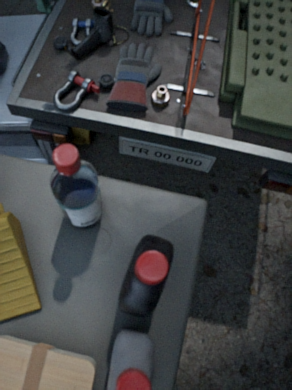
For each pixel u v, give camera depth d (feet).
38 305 1.866
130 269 1.455
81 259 2.012
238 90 2.752
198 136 2.812
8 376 1.558
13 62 3.861
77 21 3.258
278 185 2.883
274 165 2.811
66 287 1.949
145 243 1.475
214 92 2.972
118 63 3.061
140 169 4.953
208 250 4.461
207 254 4.440
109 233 2.071
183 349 3.983
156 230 2.072
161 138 2.900
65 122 3.059
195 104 2.946
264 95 2.671
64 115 2.948
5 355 1.598
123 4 3.495
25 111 3.048
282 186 2.880
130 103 2.824
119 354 1.299
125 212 2.122
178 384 3.823
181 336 1.830
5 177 2.237
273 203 4.697
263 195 4.732
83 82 2.910
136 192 2.173
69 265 1.999
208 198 4.751
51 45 3.271
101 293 1.931
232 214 4.649
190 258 1.999
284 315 4.093
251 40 2.892
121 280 1.958
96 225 2.093
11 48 3.955
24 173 2.245
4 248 1.824
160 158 3.201
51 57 3.205
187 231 2.064
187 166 3.210
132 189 2.182
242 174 4.886
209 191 4.793
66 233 2.077
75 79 2.968
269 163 2.804
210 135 2.814
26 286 1.874
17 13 6.380
